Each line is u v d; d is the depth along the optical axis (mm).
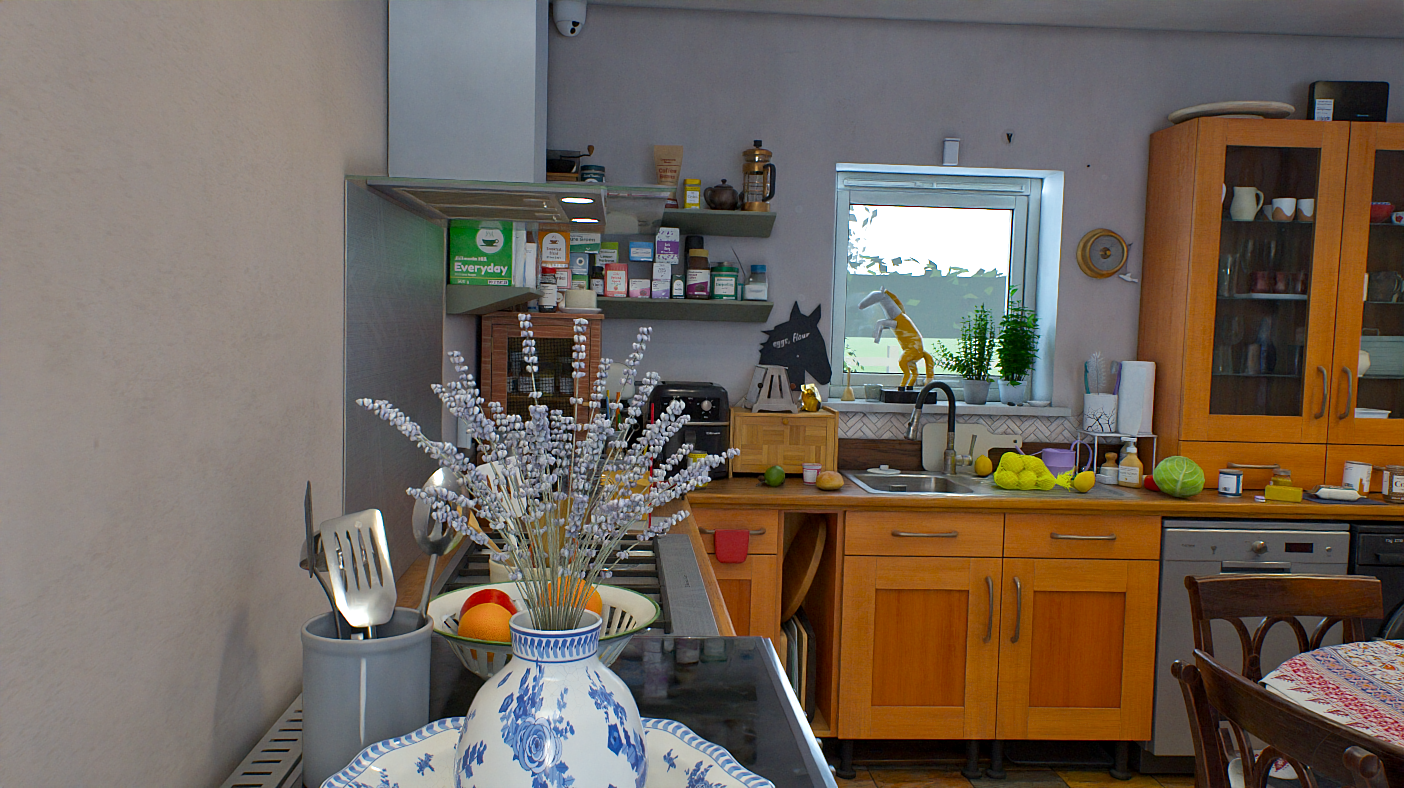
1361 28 3833
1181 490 3421
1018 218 4115
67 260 844
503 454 798
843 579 3329
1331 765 1690
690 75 3779
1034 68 3869
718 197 3668
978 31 3844
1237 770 2451
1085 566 3383
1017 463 3548
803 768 1227
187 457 1081
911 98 3843
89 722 900
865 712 3361
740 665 1584
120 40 926
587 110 3761
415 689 1150
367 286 1800
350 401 1704
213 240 1137
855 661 3348
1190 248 3623
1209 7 3609
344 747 1117
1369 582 2650
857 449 3897
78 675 879
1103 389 3969
